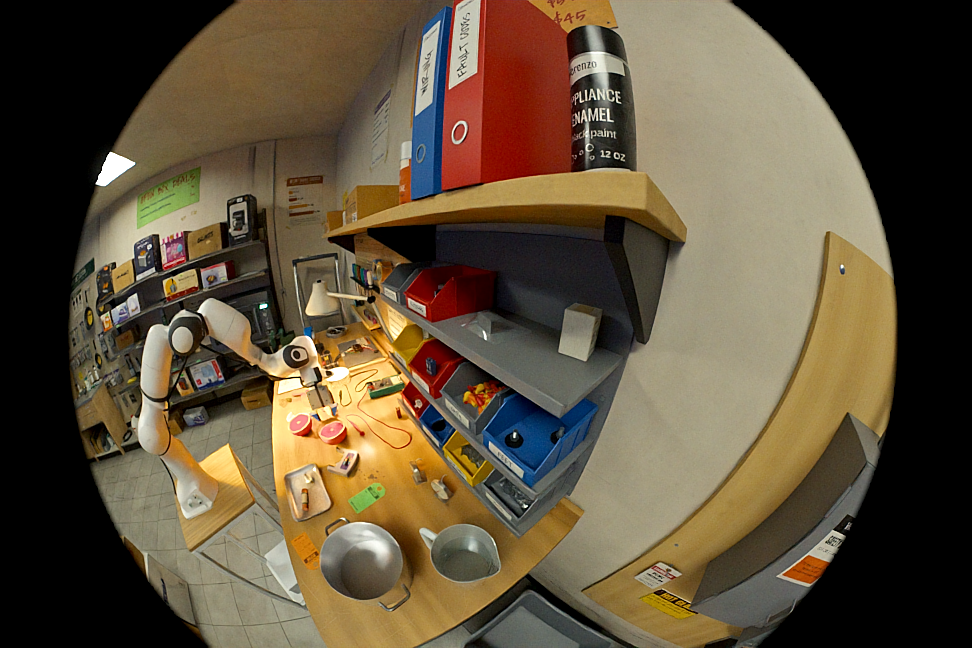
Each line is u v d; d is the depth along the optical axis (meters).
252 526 0.847
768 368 0.182
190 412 1.354
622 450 0.407
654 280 0.247
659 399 0.335
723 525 0.211
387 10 0.384
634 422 0.379
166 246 0.816
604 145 0.152
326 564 0.319
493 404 0.450
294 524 0.440
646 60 0.159
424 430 0.688
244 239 1.426
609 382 0.394
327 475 0.633
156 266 0.796
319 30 0.361
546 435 0.446
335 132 1.774
